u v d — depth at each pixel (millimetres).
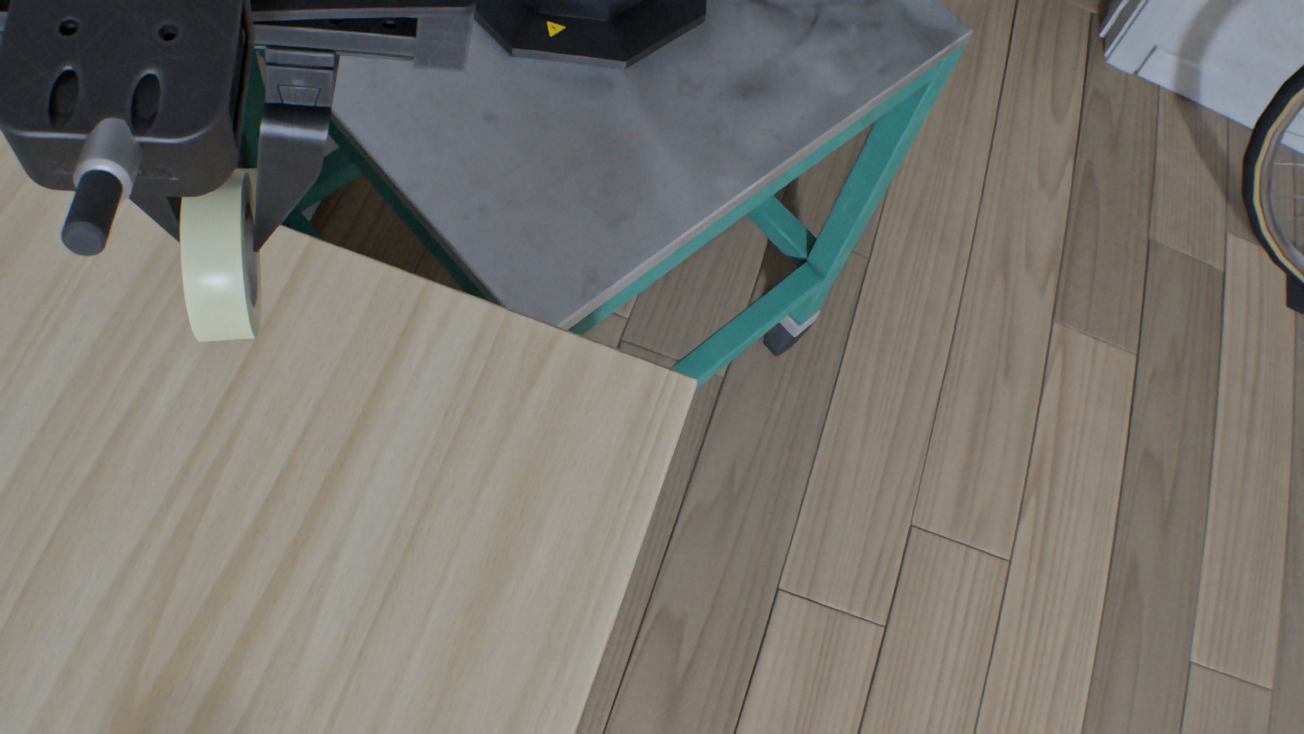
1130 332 1479
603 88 780
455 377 512
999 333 1446
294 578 463
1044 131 1613
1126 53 1669
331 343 511
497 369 517
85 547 454
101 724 424
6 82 181
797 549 1281
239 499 474
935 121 1588
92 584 448
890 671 1234
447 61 292
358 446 492
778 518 1294
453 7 272
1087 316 1479
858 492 1322
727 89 795
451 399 507
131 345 496
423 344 517
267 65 283
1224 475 1404
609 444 509
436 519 483
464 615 467
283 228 533
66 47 186
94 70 186
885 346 1412
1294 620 1327
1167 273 1534
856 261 1462
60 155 188
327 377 503
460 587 471
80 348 492
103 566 452
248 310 333
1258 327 1520
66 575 448
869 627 1253
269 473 481
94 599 445
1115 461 1389
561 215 730
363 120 742
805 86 807
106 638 439
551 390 516
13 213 516
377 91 753
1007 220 1529
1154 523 1359
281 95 290
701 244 783
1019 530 1329
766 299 1177
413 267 1369
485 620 467
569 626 471
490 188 731
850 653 1237
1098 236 1542
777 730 1189
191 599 452
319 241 533
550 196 735
